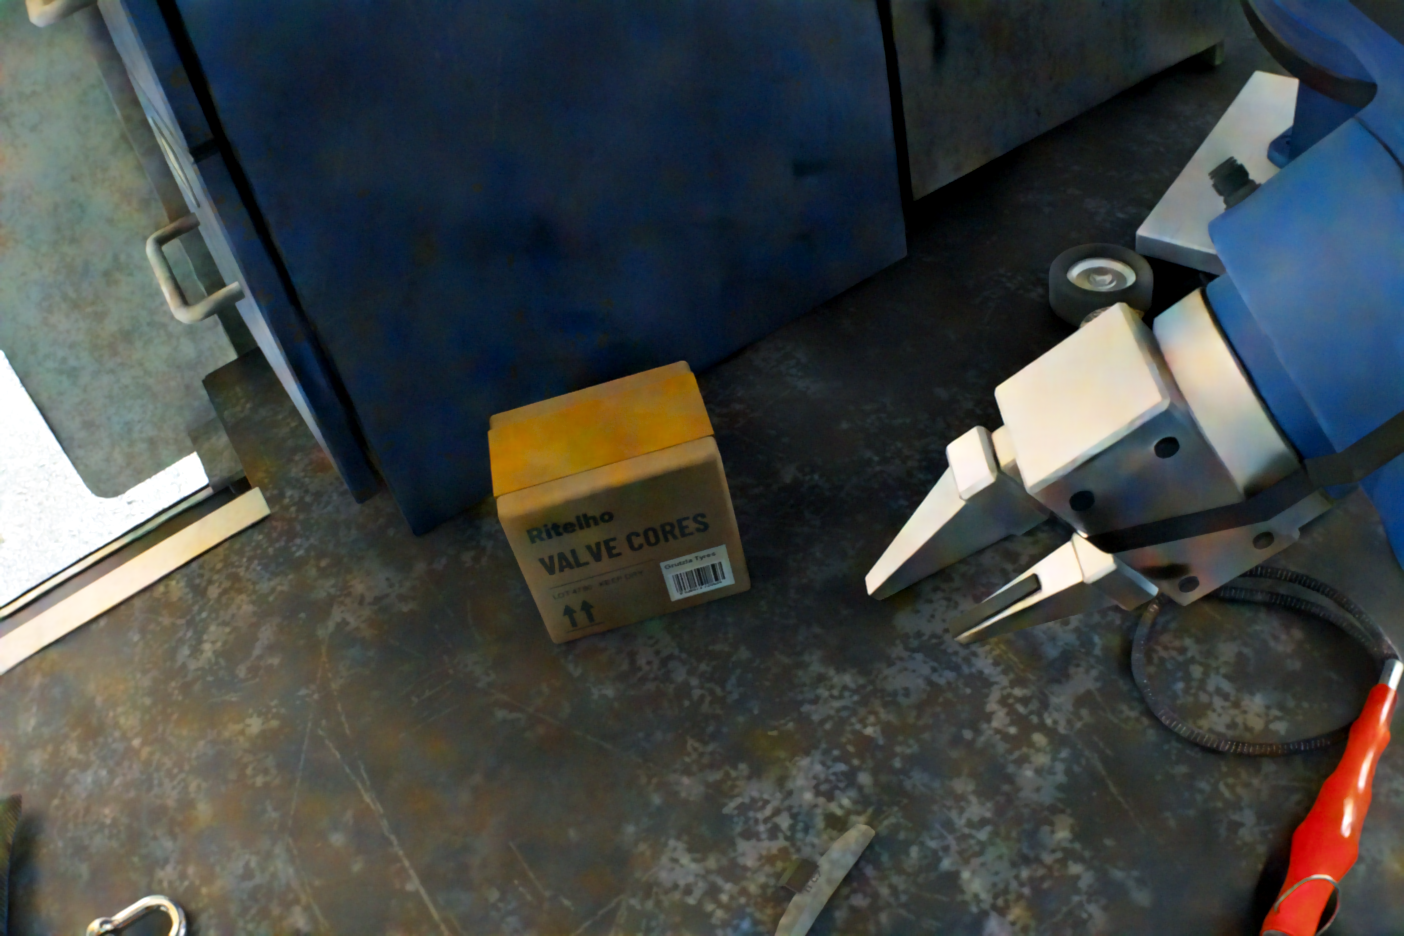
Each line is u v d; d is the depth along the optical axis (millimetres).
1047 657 474
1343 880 362
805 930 398
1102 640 474
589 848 450
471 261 553
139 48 417
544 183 555
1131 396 239
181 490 1655
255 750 522
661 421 505
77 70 796
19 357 868
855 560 541
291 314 513
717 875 429
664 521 500
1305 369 213
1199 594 291
